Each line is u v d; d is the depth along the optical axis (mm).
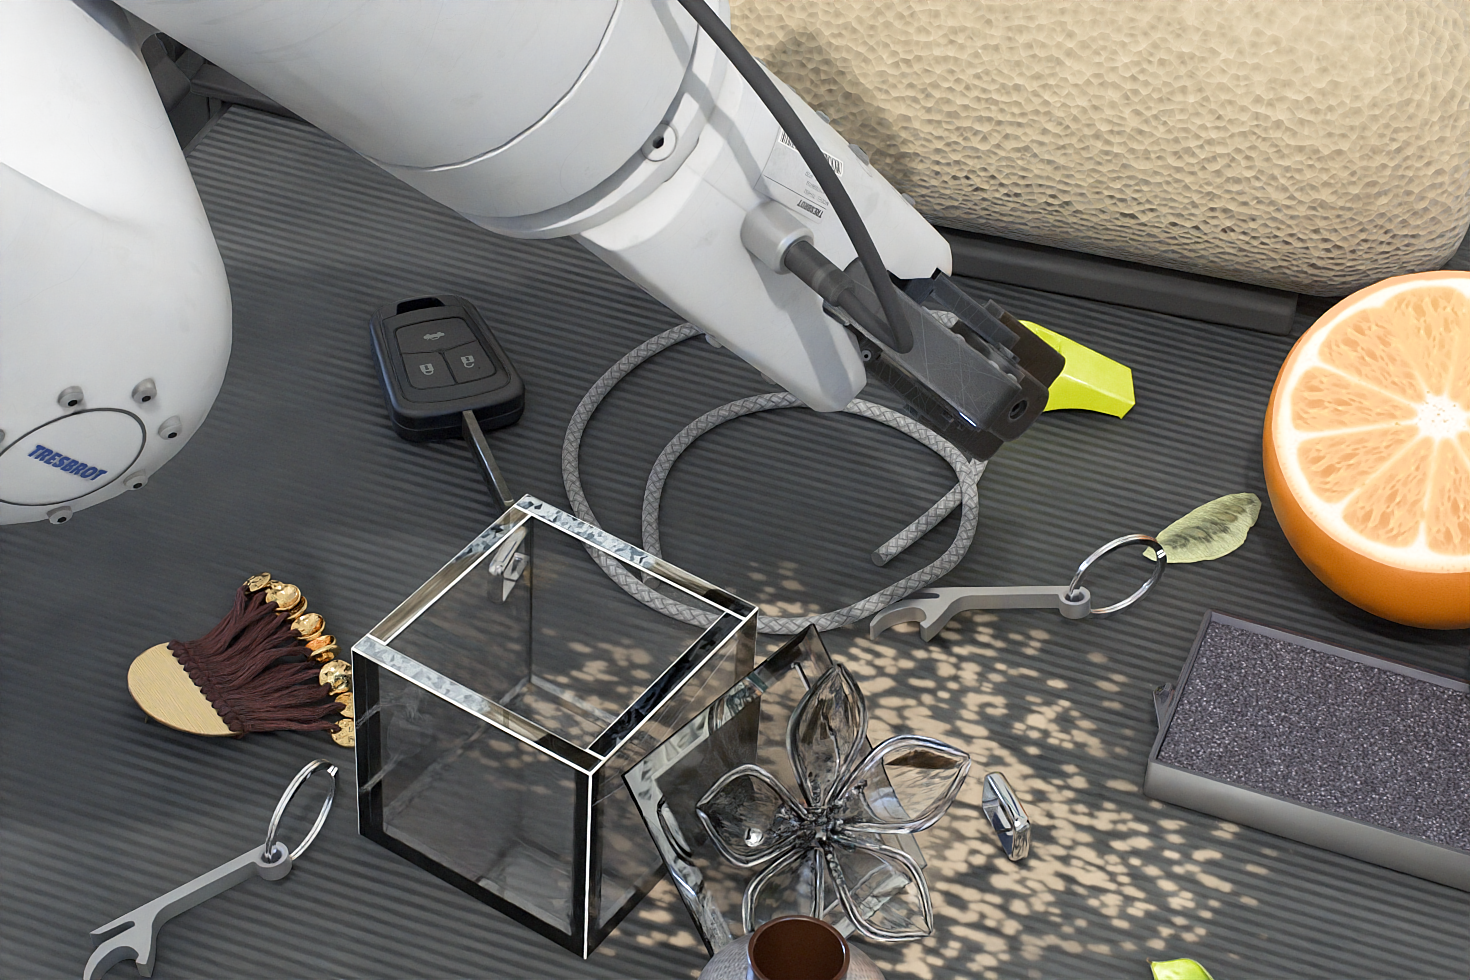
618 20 596
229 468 928
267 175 1038
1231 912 817
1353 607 907
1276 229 954
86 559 895
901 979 795
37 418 522
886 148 969
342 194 1033
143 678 849
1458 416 867
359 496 921
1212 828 839
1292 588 912
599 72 597
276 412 948
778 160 638
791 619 884
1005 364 692
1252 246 963
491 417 941
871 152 972
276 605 877
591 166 615
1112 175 954
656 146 634
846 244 664
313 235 1015
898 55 951
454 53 569
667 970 793
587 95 599
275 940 794
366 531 910
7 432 522
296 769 838
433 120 585
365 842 820
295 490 922
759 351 669
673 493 930
